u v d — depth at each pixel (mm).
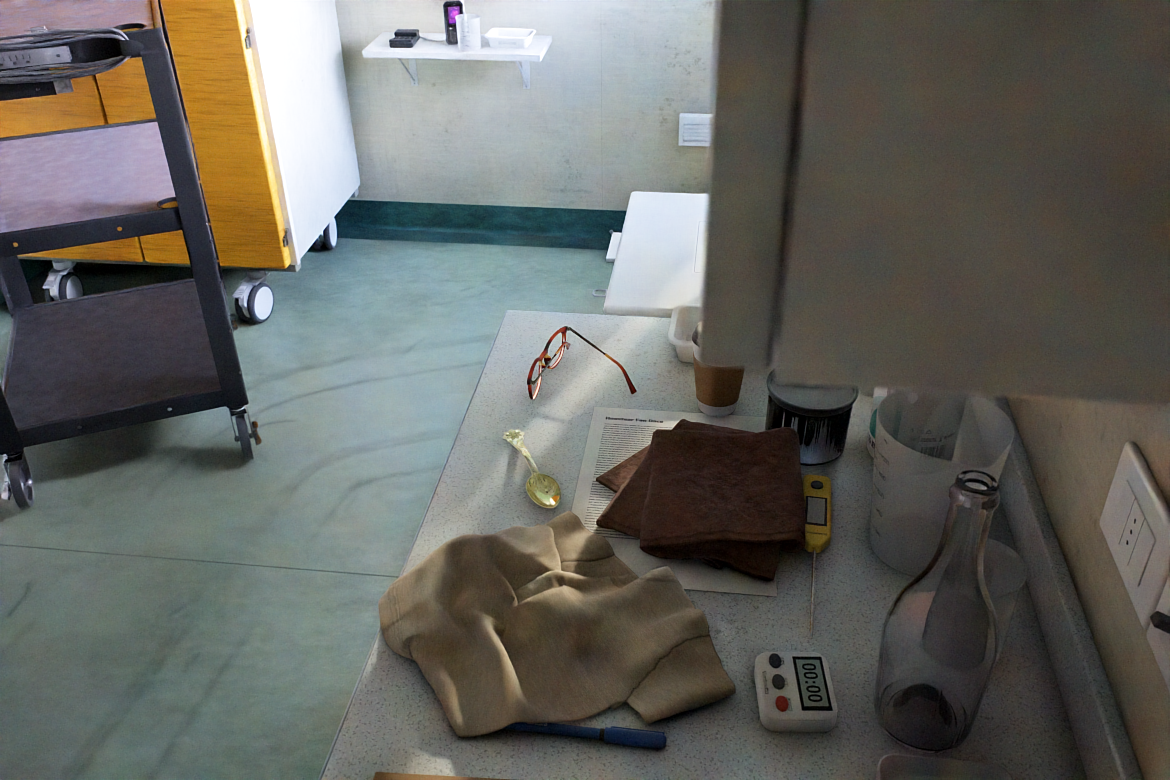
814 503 1089
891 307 245
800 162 229
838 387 1164
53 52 2070
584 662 922
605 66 3434
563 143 3595
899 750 852
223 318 2496
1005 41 210
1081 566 909
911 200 230
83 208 2355
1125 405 834
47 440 2497
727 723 876
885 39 212
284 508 2526
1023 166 223
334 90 3416
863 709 886
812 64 217
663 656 918
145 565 2365
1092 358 245
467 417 1252
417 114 3604
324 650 2148
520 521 1093
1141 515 767
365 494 2567
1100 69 210
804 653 914
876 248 237
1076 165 221
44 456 2712
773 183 234
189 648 2157
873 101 219
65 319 2911
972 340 247
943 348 249
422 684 914
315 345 3162
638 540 1064
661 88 3450
